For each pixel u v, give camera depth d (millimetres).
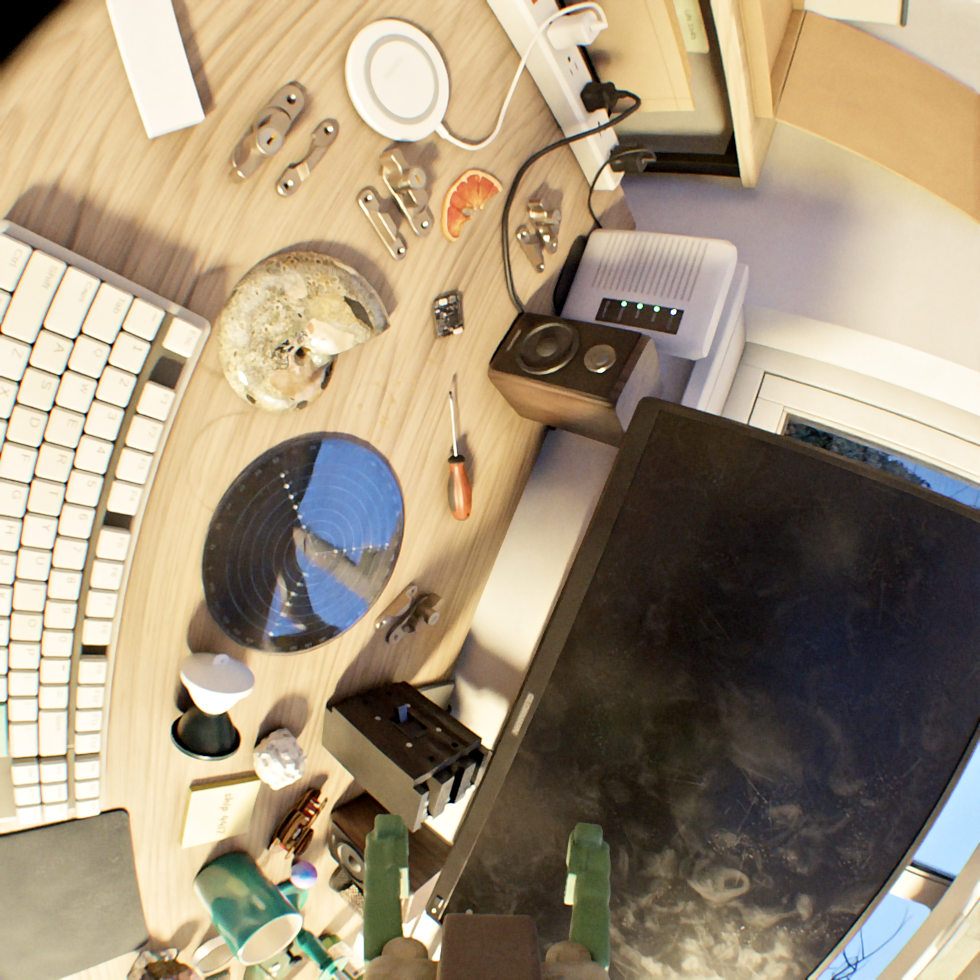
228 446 256
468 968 98
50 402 137
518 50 278
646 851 285
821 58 378
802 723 256
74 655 183
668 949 263
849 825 230
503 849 333
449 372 407
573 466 597
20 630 146
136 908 249
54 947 169
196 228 180
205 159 163
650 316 445
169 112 129
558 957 132
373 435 361
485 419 480
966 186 364
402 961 112
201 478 246
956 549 225
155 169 144
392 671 500
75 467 160
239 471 269
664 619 305
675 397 535
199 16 110
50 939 168
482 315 411
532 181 381
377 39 188
